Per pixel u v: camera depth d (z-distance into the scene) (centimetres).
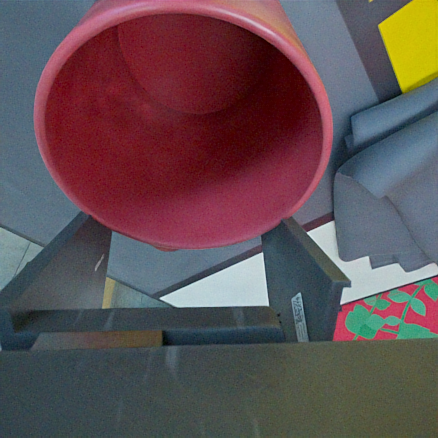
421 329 31.4
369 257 29.5
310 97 8.5
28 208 23.9
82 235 9.2
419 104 16.2
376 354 5.0
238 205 12.3
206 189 13.5
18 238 99.4
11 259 94.8
